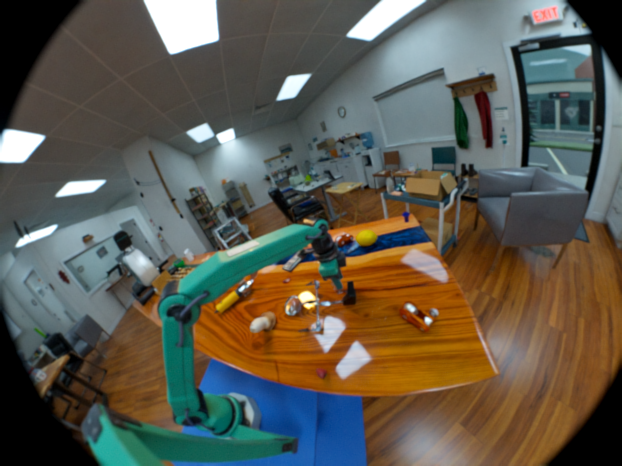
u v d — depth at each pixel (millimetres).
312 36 1422
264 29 1061
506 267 869
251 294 643
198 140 3570
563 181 449
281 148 6074
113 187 2407
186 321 186
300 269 708
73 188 1089
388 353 295
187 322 187
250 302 597
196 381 799
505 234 750
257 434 196
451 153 1940
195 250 2829
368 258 629
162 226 2385
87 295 1212
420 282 438
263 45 1341
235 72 1688
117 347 1083
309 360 335
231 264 244
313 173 3223
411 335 312
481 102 1196
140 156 1851
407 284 452
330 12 1007
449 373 198
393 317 375
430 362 237
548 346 287
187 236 2690
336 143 4669
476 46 832
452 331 272
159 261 4313
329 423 502
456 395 419
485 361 177
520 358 362
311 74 2599
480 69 937
